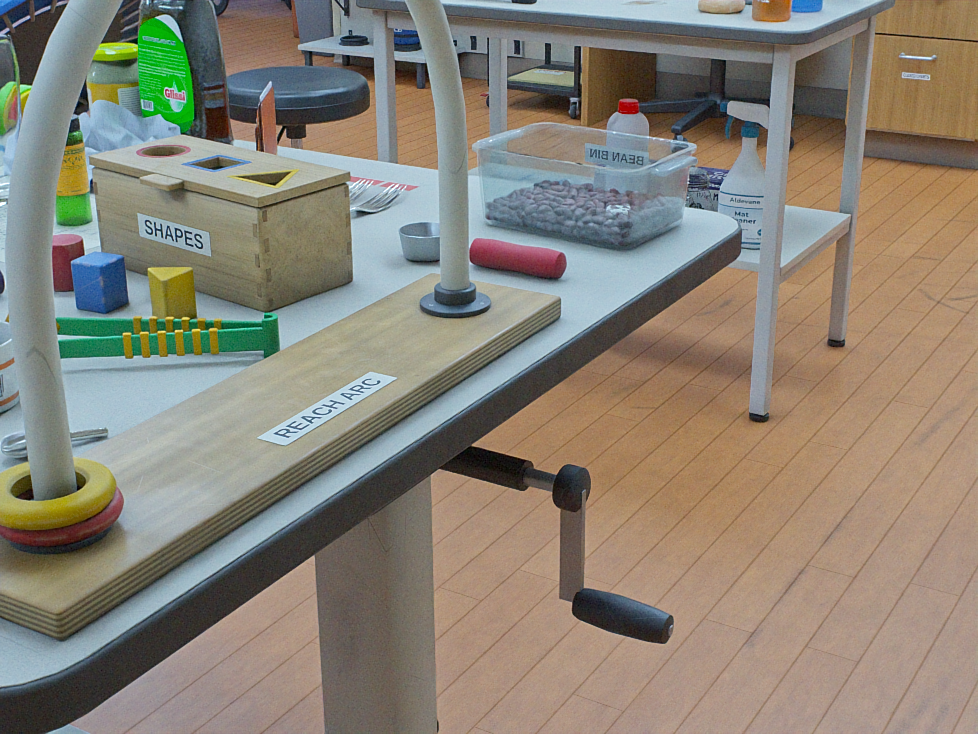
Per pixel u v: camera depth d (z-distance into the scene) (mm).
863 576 2197
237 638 2048
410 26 2850
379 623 1160
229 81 3300
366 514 864
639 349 3077
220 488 802
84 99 4014
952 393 2847
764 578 2193
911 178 4372
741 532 2327
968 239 3792
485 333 1025
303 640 2042
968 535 2314
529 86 5239
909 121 4447
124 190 1187
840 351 3059
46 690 665
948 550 2269
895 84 4432
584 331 1082
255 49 6553
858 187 2957
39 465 734
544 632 2057
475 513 2393
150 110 1582
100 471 758
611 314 1116
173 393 973
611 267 1219
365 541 1138
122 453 845
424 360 977
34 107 689
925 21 4324
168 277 1076
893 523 2352
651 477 2512
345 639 1187
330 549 1162
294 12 6793
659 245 1275
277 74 3357
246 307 1131
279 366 969
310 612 2111
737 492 2457
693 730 1844
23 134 691
